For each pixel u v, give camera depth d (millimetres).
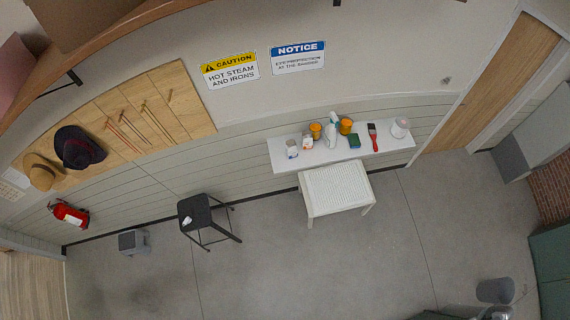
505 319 1024
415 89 1240
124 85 724
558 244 1570
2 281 1929
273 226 2300
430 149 2432
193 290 2106
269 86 1041
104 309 1998
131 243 2034
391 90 1227
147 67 716
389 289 2082
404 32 820
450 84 1211
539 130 1610
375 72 1070
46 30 185
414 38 855
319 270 2160
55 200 1240
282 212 2342
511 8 555
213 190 1953
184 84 854
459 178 2430
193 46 712
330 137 1304
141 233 2149
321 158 1389
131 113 882
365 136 1436
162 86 818
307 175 1965
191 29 638
